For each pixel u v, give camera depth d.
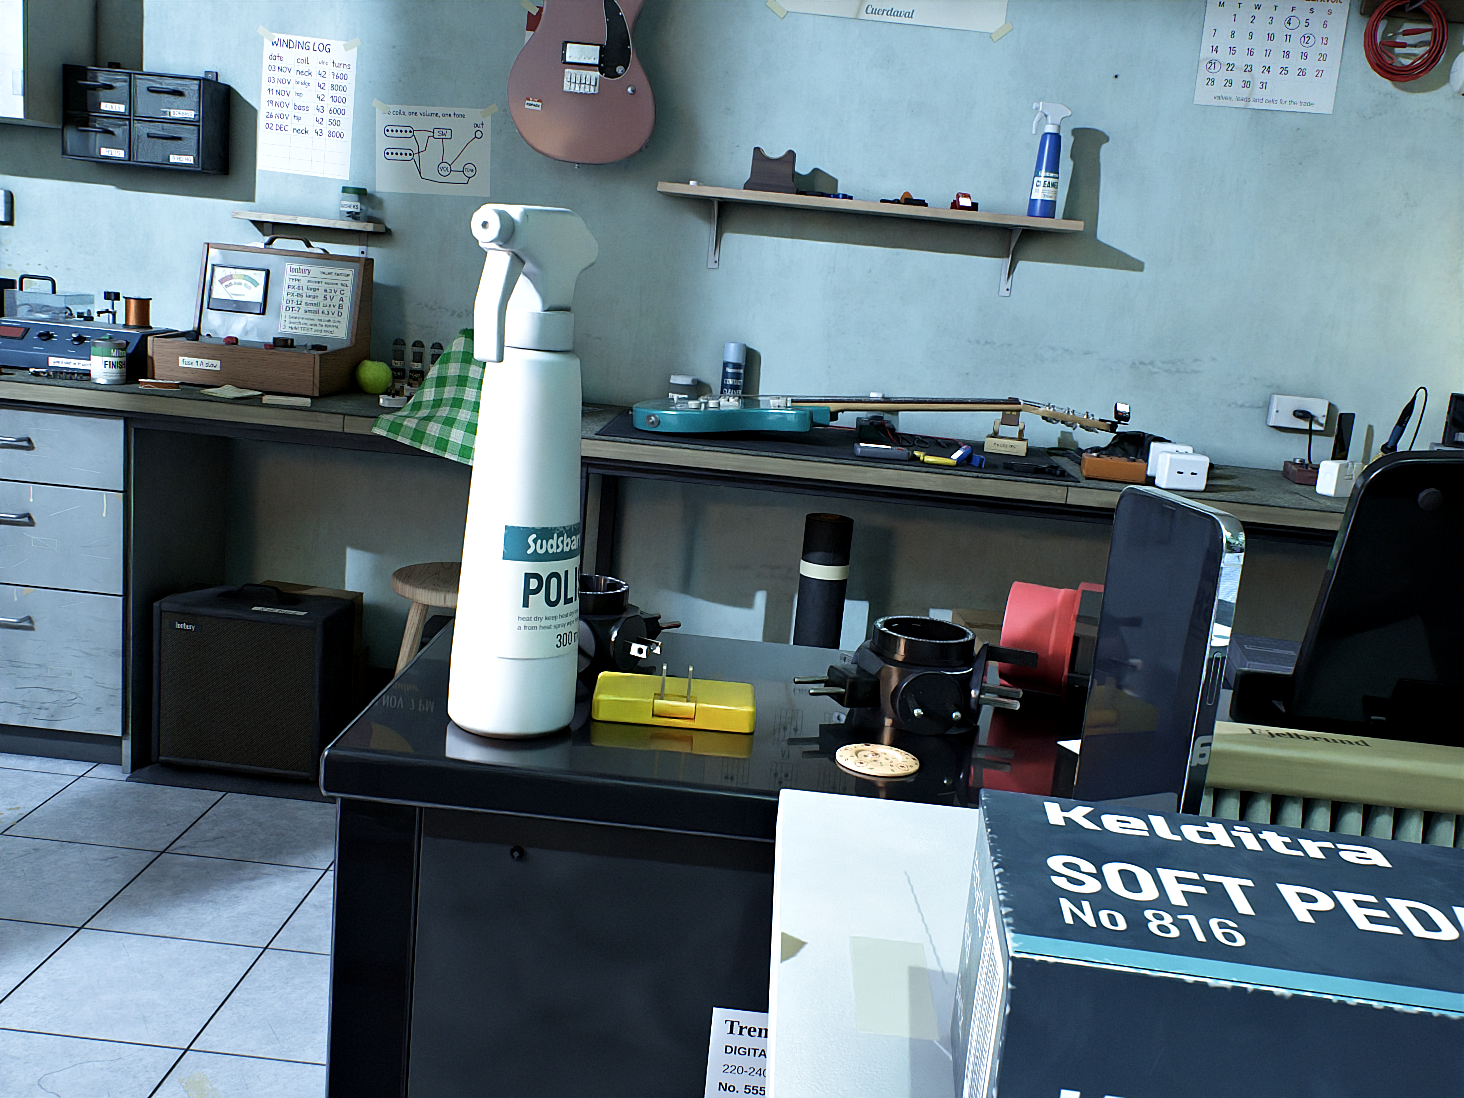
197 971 2.228
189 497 3.122
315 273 3.080
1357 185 3.142
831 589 3.092
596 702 0.694
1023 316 3.233
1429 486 0.729
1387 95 3.103
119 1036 2.035
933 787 0.648
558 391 0.634
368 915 0.654
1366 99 3.106
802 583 3.116
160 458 2.957
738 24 3.138
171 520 3.041
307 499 3.398
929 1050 0.403
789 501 3.342
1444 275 3.171
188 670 2.946
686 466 2.740
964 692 0.723
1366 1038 0.296
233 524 3.419
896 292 3.236
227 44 3.199
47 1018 2.063
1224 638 0.455
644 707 0.694
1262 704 0.834
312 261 3.081
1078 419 2.882
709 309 3.264
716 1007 0.656
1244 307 3.205
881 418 3.111
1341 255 3.173
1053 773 0.682
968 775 0.668
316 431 2.761
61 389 2.751
